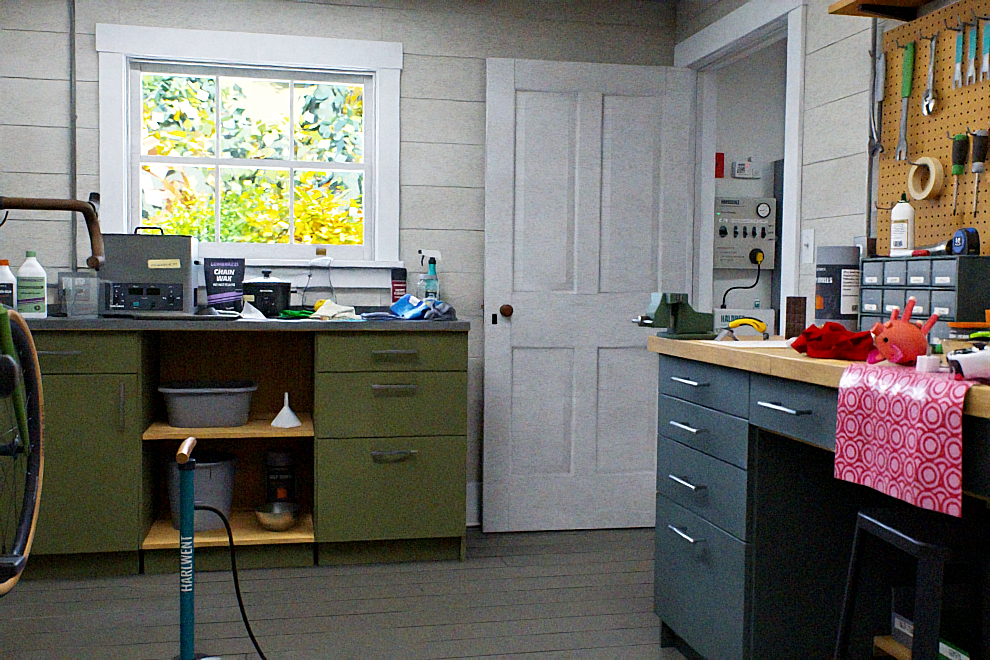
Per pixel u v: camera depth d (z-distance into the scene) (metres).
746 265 4.438
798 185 3.329
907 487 1.624
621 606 3.269
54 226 3.906
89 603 3.234
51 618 3.087
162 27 3.931
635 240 4.230
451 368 3.702
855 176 3.017
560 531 4.242
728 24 3.830
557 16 4.292
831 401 1.961
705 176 4.316
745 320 2.777
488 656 2.819
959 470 1.521
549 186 4.151
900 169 2.757
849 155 3.052
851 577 1.857
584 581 3.538
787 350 2.280
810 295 3.275
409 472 3.689
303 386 4.132
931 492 1.570
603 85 4.167
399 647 2.880
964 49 2.497
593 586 3.483
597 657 2.822
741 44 3.826
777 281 4.511
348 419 3.631
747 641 2.343
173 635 2.954
